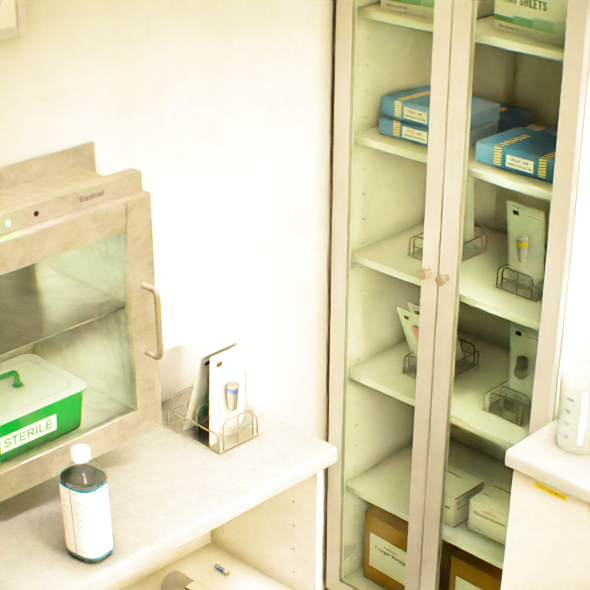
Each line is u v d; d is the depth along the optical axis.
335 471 3.368
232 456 2.660
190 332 2.849
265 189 2.868
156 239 2.675
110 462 2.626
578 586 2.732
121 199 2.288
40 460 2.339
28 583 2.260
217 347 2.932
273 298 3.018
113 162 2.514
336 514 3.428
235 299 2.921
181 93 2.582
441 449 3.072
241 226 2.853
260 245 2.921
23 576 2.278
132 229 2.315
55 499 2.500
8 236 2.124
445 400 3.006
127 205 2.286
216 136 2.699
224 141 2.721
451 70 2.652
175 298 2.777
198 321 2.856
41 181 2.368
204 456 2.657
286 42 2.752
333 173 2.992
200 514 2.470
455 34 2.611
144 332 2.429
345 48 2.828
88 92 2.405
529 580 2.827
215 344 2.923
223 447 2.668
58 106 2.364
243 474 2.600
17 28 2.206
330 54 2.869
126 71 2.455
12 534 2.391
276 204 2.913
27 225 2.164
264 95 2.761
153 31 2.469
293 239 2.998
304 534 2.846
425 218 2.849
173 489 2.545
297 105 2.849
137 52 2.458
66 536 2.314
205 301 2.850
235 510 2.520
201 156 2.687
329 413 3.303
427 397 3.043
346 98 2.881
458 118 2.686
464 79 2.638
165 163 2.618
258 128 2.784
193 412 2.719
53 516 2.449
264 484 2.571
